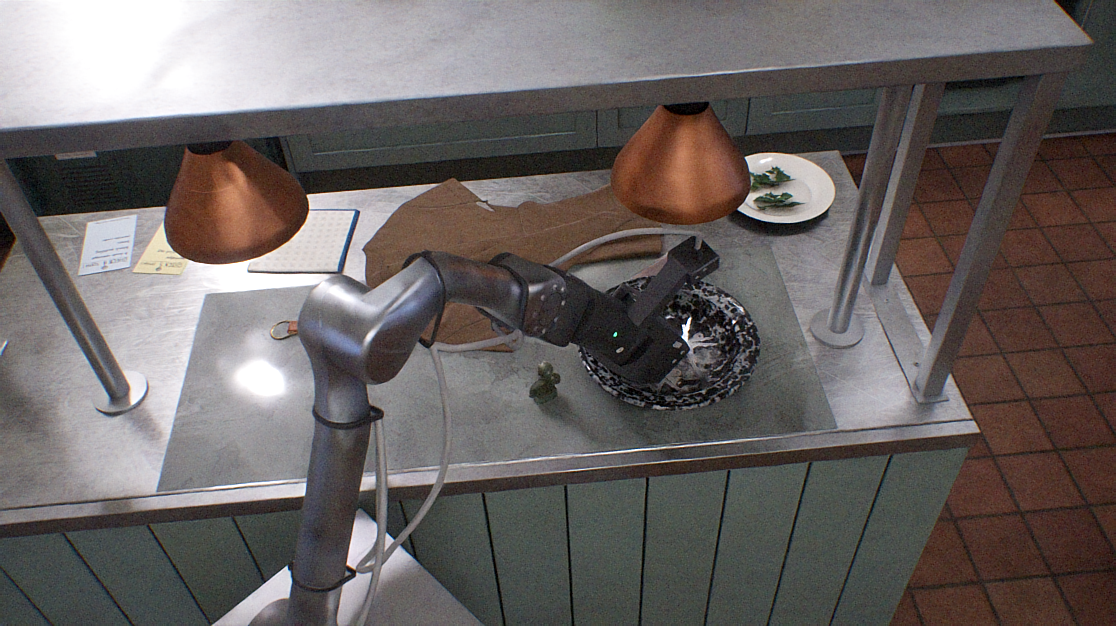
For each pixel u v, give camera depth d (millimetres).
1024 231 2733
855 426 1145
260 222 984
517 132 2790
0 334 1312
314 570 812
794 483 1182
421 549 1216
